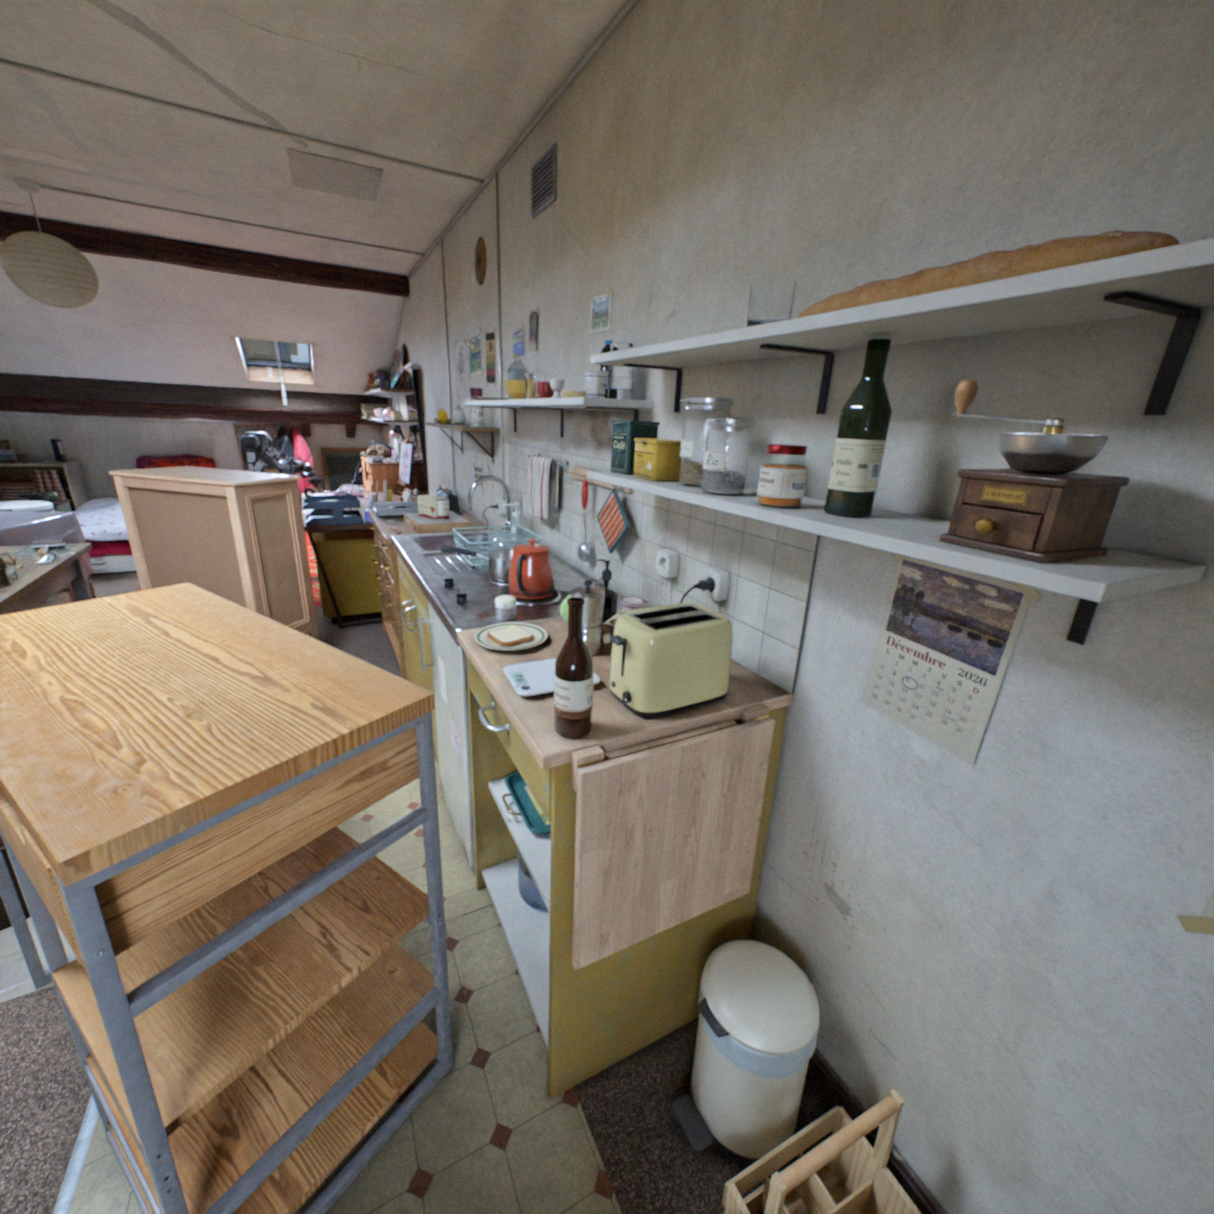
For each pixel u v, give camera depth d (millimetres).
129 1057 728
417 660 2462
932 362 888
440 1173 1141
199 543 2911
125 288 4250
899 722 1008
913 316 698
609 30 1570
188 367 5338
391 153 2406
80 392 5293
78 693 956
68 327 4581
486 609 1692
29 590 2232
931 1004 1024
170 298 4415
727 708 1158
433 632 1954
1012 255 642
